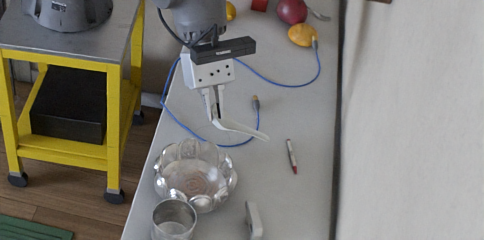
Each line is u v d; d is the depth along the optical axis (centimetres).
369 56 119.8
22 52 177.4
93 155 204.4
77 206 217.0
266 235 117.9
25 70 256.4
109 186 210.4
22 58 179.0
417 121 78.3
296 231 118.5
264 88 146.5
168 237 110.4
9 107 194.1
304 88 146.6
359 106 120.7
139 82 227.4
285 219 120.5
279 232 118.3
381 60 107.9
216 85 127.9
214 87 129.0
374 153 99.6
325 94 145.2
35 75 257.0
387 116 95.6
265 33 161.1
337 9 169.0
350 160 119.0
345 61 149.6
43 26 182.3
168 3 120.2
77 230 210.0
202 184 125.7
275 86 147.0
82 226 211.1
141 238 117.4
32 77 258.2
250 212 116.1
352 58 139.9
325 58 154.4
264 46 157.3
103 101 207.5
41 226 210.1
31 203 217.6
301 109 141.7
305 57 154.5
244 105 142.5
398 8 101.3
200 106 142.2
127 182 224.5
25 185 221.1
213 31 122.4
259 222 114.5
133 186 223.3
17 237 206.9
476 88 59.2
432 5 80.7
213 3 120.7
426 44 80.5
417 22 87.3
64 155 205.9
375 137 101.2
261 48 156.8
